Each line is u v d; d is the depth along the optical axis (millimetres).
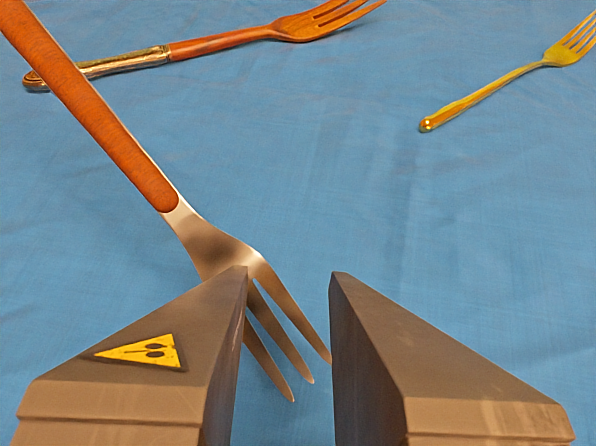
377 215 251
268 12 367
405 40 345
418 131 288
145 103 304
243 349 207
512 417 65
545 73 322
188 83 316
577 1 376
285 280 228
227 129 289
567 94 309
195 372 69
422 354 84
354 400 101
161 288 225
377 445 79
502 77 302
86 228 246
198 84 315
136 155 156
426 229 245
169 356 73
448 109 286
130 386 63
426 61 330
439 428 63
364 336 95
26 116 297
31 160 274
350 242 240
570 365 203
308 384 198
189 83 316
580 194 259
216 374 75
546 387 198
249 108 301
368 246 239
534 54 334
